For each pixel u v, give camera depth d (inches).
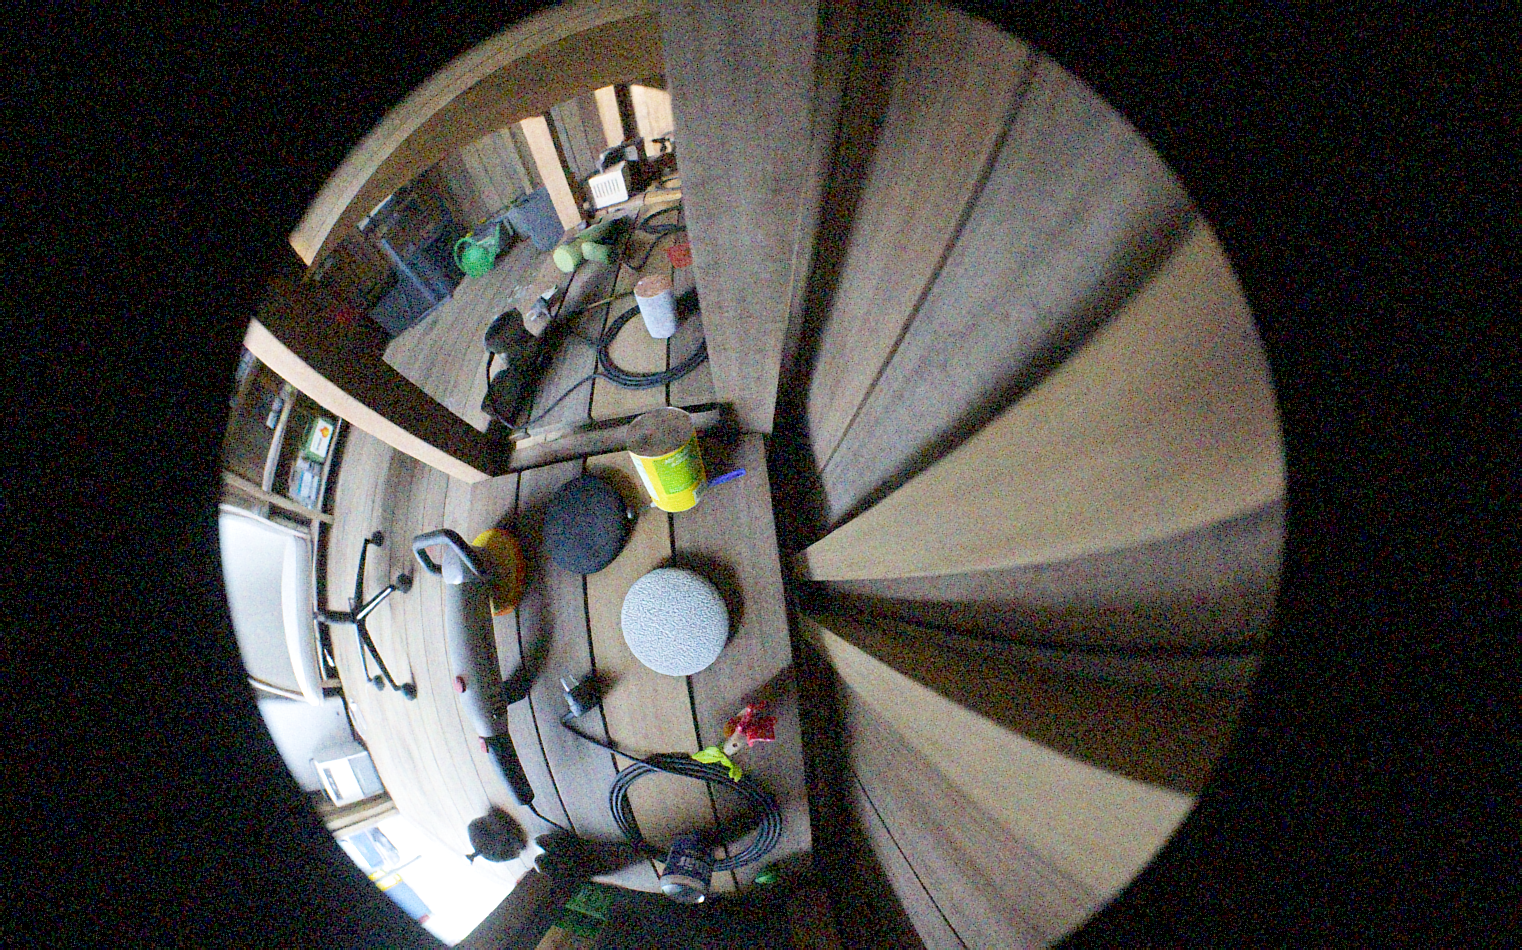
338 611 11.14
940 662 5.76
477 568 10.60
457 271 35.28
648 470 12.04
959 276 4.36
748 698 13.28
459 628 9.59
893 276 6.59
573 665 13.40
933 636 7.43
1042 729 1.97
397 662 18.58
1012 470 2.71
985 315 4.11
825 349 14.16
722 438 16.62
